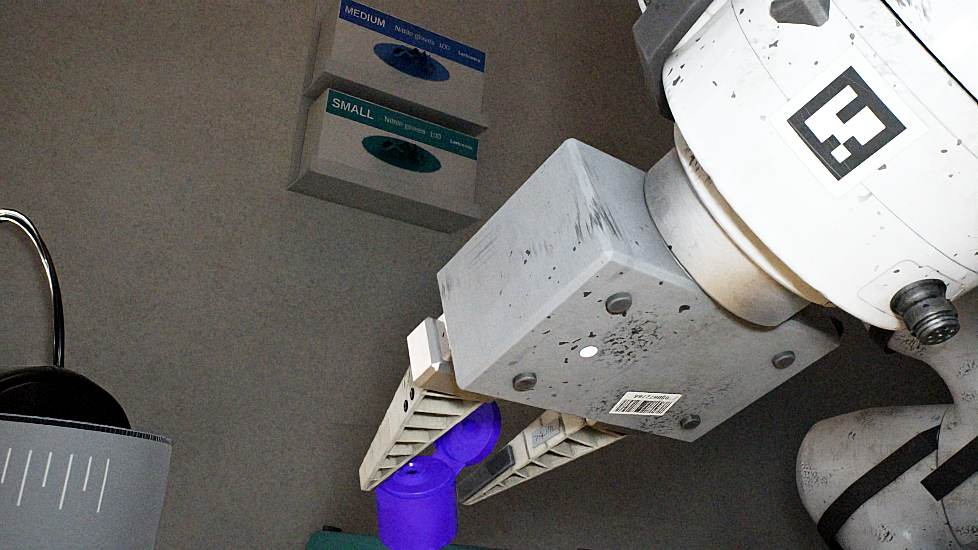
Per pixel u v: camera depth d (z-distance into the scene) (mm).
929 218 167
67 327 1040
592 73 1565
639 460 1440
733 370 244
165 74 1164
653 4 206
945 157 160
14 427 358
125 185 1108
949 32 153
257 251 1179
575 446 303
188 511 1067
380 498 298
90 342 1049
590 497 1375
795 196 174
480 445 313
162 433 1070
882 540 632
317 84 1221
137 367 1071
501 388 229
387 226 1289
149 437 391
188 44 1189
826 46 166
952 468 606
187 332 1110
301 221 1220
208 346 1120
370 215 1278
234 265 1159
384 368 1239
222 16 1223
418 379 241
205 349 1117
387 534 299
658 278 203
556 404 241
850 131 165
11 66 1067
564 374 229
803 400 1673
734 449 1554
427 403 259
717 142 182
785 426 1633
